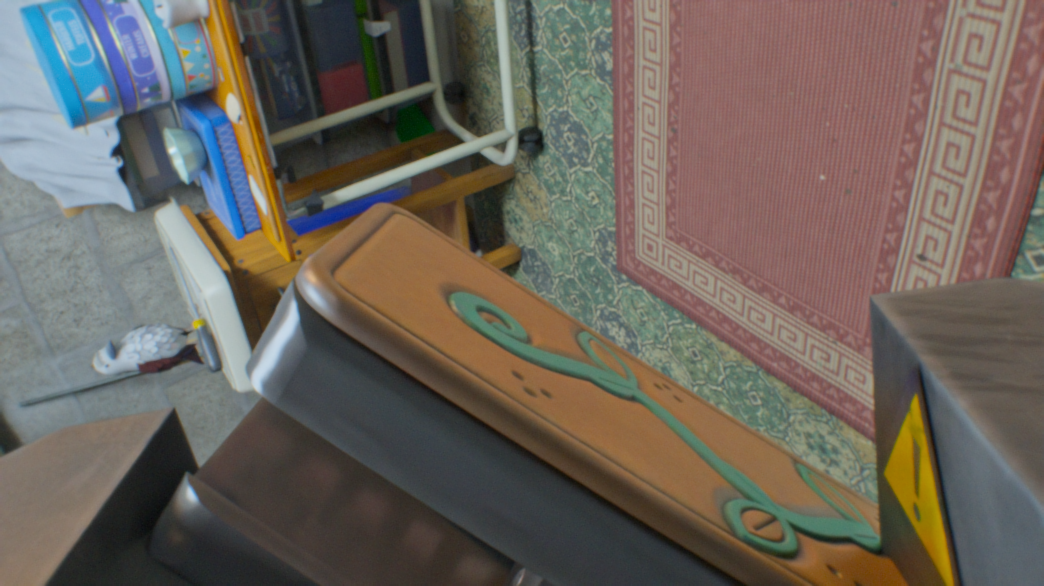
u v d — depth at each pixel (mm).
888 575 71
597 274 2032
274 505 76
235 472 77
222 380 2901
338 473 86
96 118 1559
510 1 1895
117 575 63
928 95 1140
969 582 58
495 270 88
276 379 59
